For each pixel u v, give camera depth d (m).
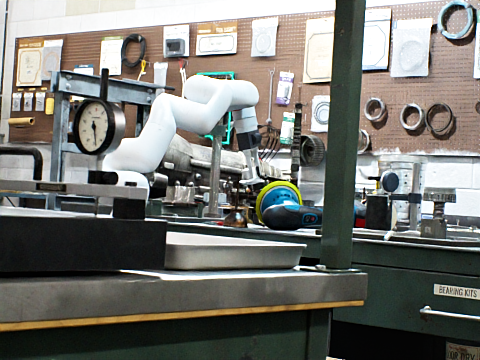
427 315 2.510
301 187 6.483
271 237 2.841
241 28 6.849
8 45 8.558
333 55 1.270
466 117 5.726
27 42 8.305
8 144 8.478
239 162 6.125
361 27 1.269
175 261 1.104
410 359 5.719
